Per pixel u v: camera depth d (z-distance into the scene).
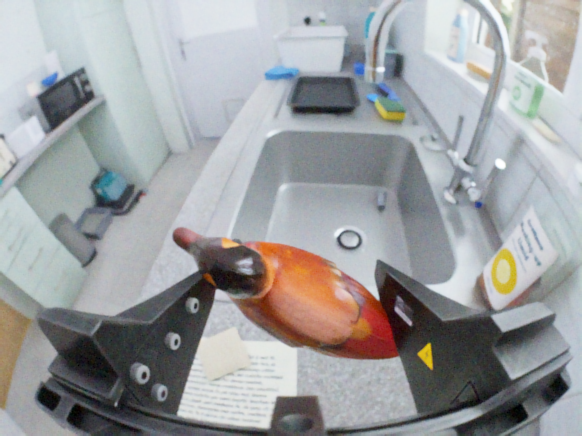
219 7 1.525
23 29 0.731
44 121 1.007
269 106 0.735
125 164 1.865
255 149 0.569
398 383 0.235
